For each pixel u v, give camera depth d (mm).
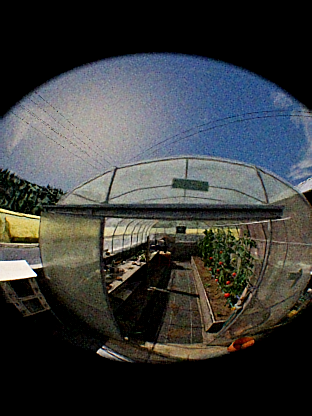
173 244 4791
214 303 875
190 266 3496
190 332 377
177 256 4595
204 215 476
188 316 802
